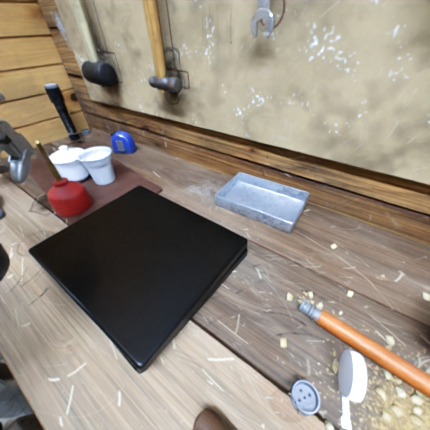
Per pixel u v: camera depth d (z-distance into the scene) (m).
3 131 0.318
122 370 0.302
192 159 0.737
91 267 0.378
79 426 0.261
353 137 0.415
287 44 0.396
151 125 0.763
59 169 0.608
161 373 0.298
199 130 0.649
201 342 0.326
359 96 0.377
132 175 0.675
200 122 0.609
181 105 0.615
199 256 0.393
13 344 0.329
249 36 0.424
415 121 0.353
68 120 0.852
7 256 0.253
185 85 0.570
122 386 0.289
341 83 0.381
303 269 0.417
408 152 0.380
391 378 0.288
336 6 0.334
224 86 0.509
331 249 0.452
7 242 0.484
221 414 0.266
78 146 0.842
